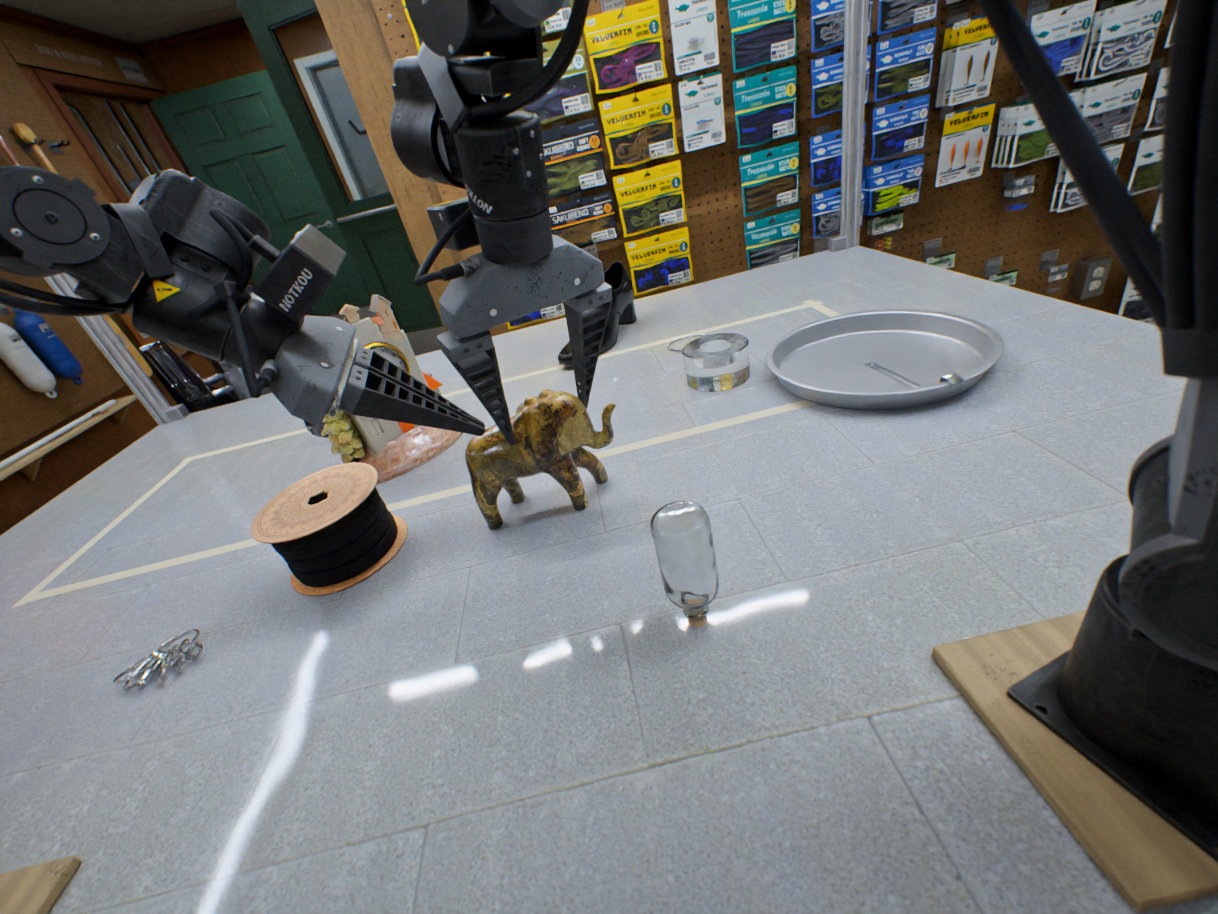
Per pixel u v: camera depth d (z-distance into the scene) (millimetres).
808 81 1256
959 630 333
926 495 442
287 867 302
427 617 452
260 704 411
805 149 1330
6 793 393
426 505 611
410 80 330
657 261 1344
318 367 377
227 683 438
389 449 693
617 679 358
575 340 463
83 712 448
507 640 410
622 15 1148
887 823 257
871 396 549
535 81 291
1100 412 483
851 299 869
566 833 285
